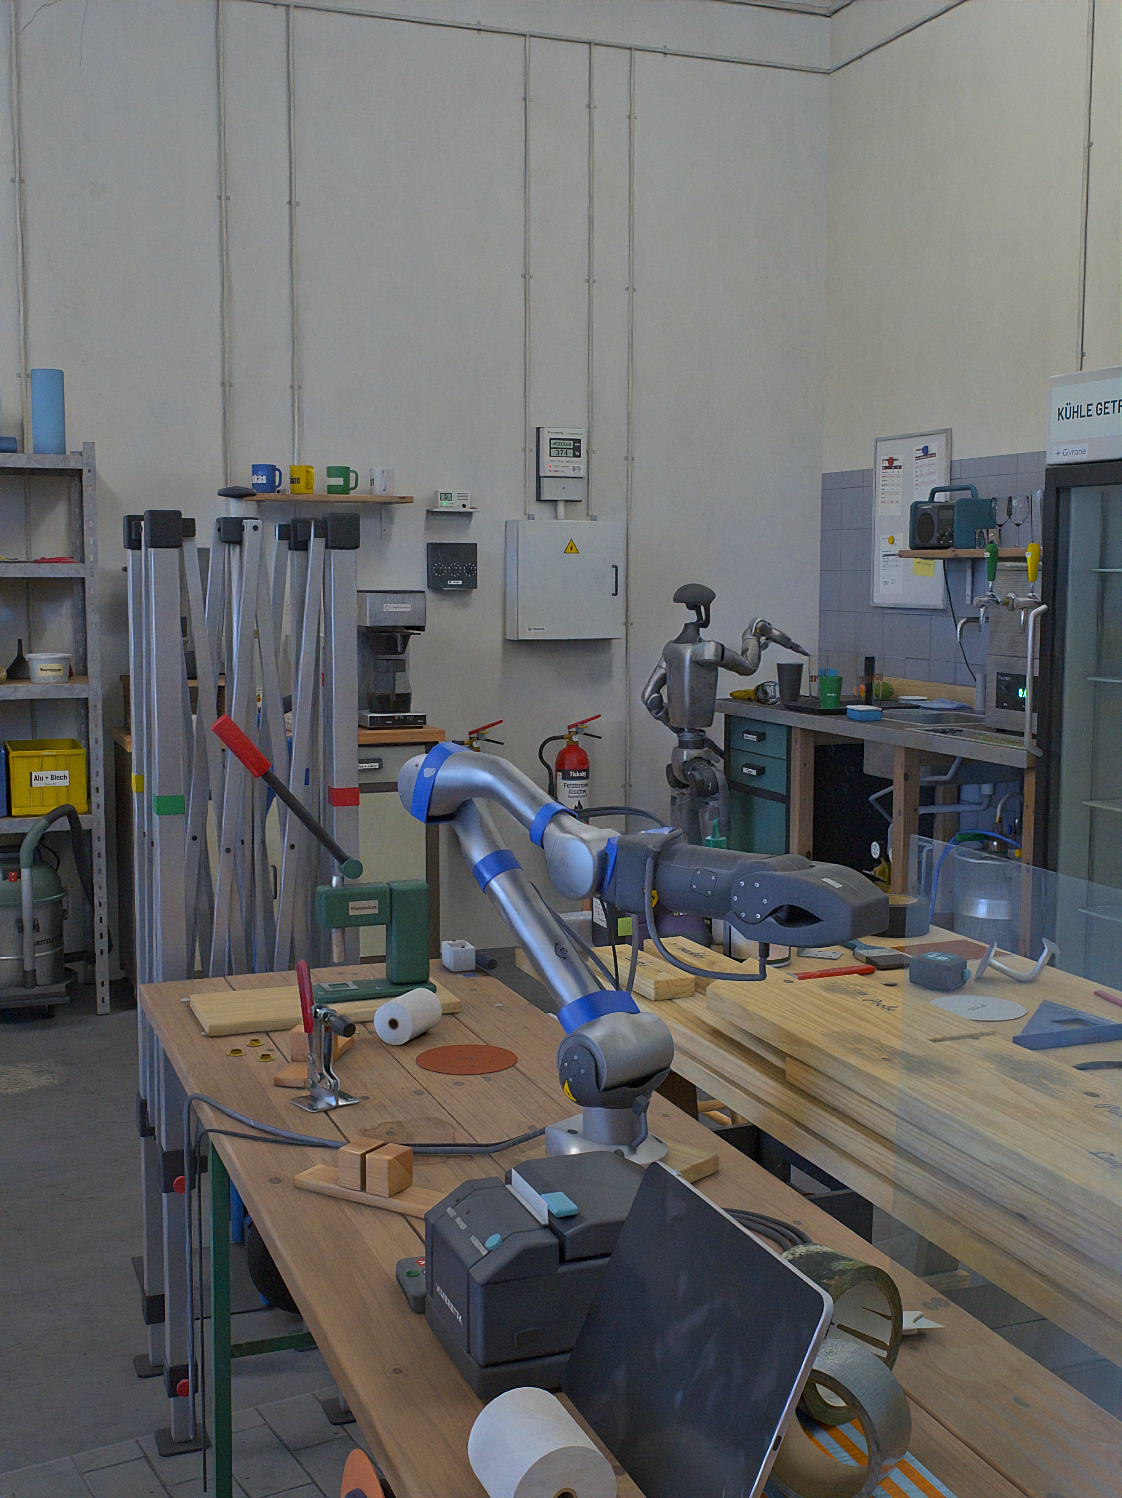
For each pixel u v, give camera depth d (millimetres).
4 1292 3167
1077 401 3950
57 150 5258
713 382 6151
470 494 5856
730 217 6112
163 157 5375
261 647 2555
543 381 5913
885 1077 1619
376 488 5604
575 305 5929
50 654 5107
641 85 5938
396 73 5619
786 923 1467
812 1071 1730
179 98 5375
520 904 1704
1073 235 4938
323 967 2739
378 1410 1195
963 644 5527
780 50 6119
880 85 5880
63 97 5249
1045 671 4098
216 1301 2200
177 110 5376
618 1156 1360
